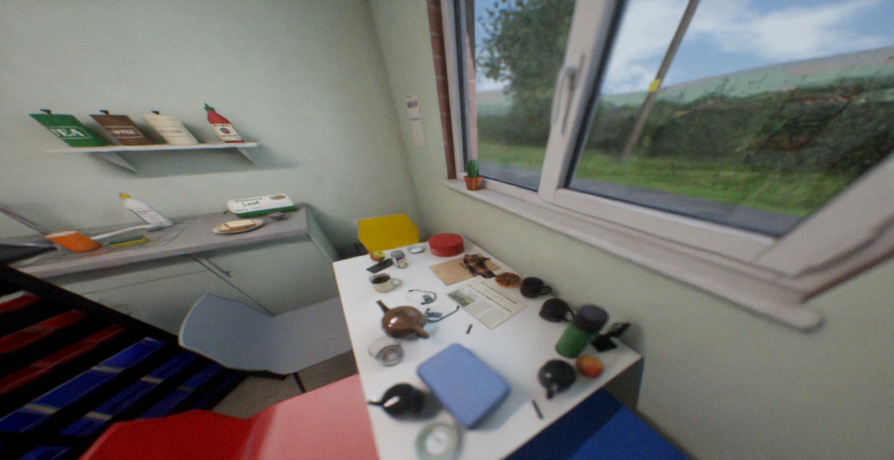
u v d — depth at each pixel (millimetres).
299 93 1210
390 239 1701
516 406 560
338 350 958
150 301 1082
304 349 982
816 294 373
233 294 1245
